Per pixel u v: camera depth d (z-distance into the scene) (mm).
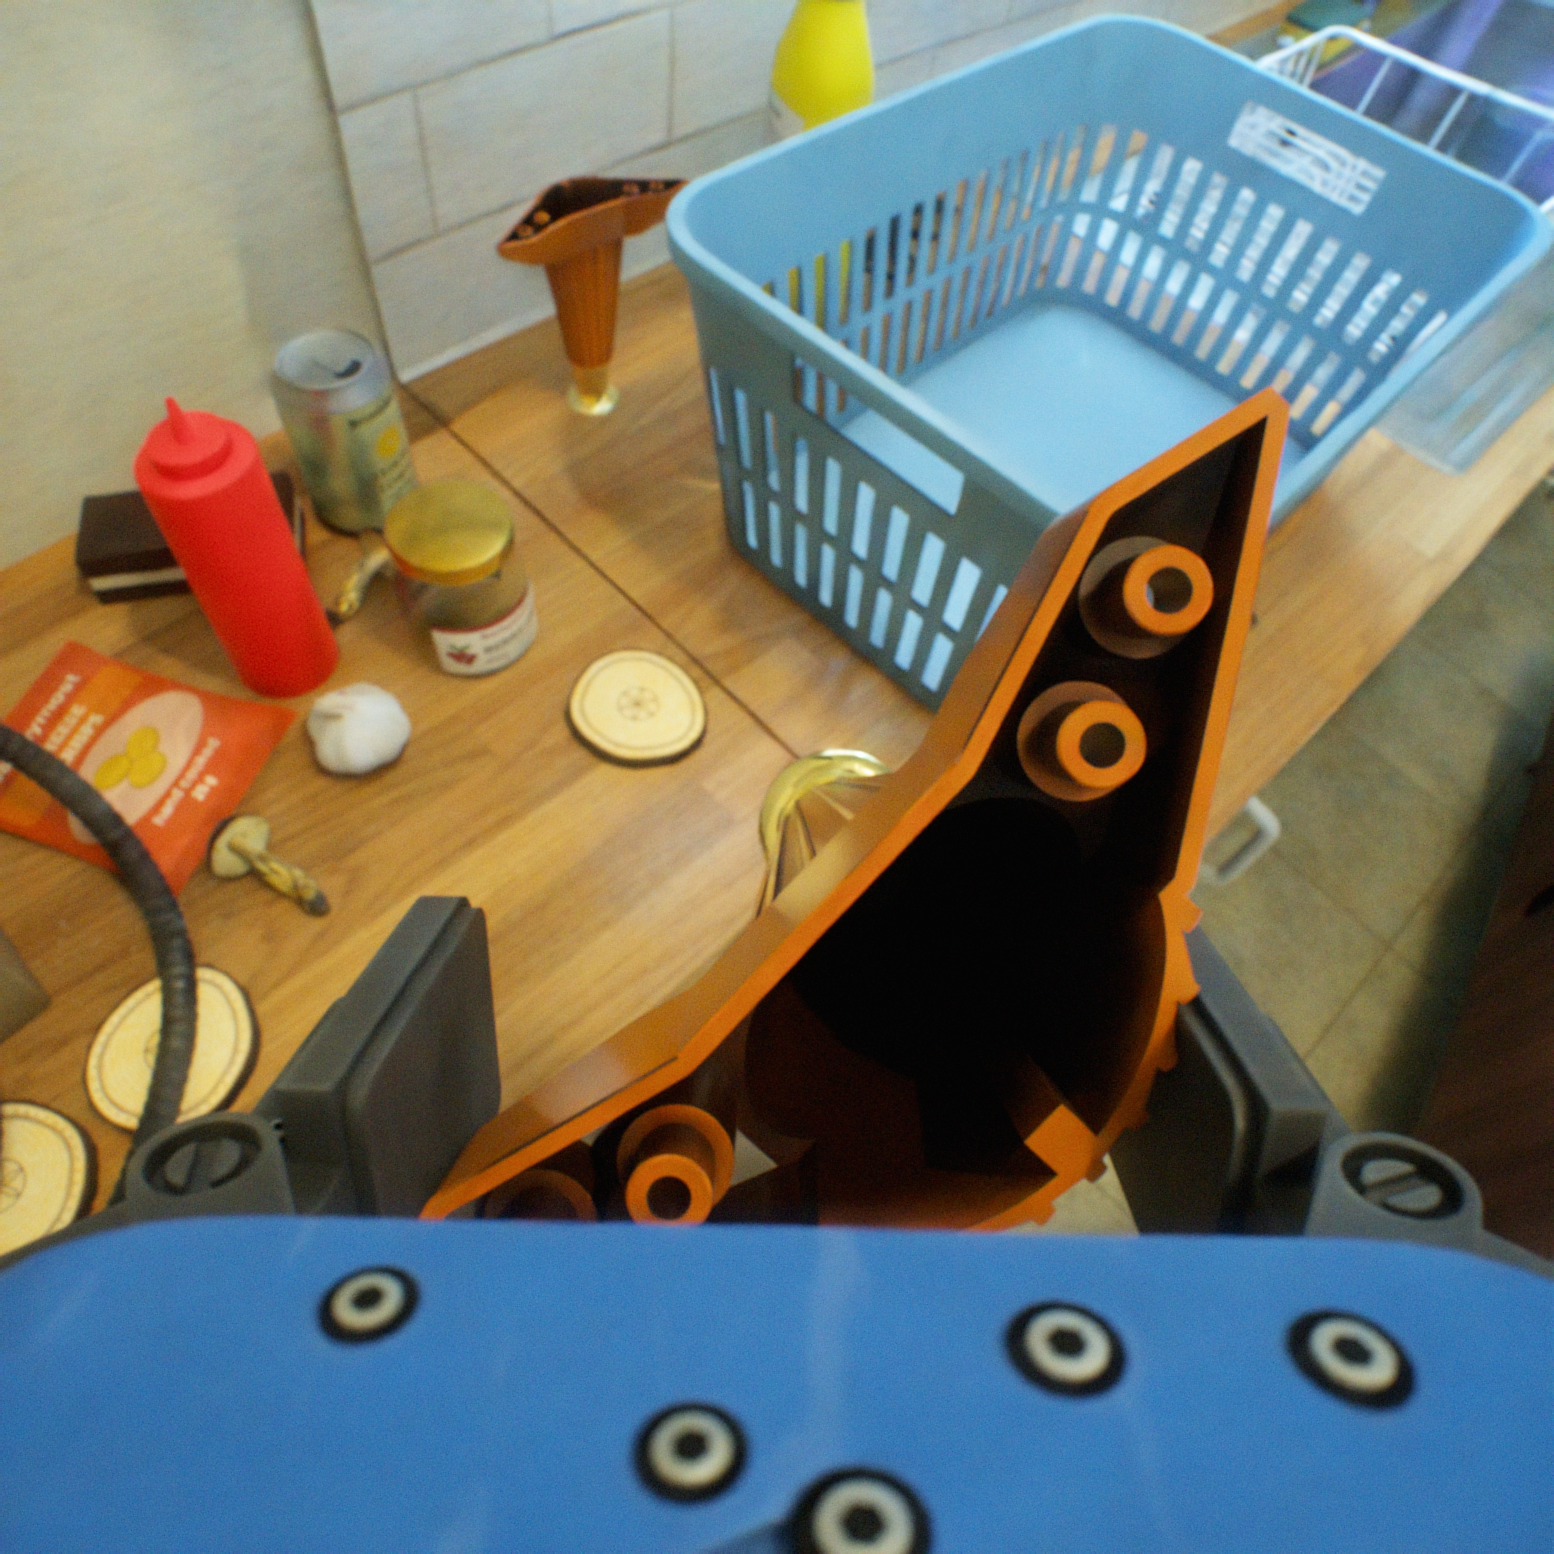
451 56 614
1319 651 688
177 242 585
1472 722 1849
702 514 707
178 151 552
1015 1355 52
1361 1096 1473
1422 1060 1508
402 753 591
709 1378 51
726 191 552
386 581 654
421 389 748
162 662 610
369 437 609
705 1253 59
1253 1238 59
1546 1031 1127
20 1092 479
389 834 564
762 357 528
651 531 695
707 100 773
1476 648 1945
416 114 625
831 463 737
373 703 561
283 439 711
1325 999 1547
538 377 764
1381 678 1883
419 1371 51
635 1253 59
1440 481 792
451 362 765
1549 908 1288
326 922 536
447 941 118
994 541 487
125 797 547
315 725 559
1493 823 1738
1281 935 1596
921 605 573
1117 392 804
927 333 768
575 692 610
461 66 623
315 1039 99
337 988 519
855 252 657
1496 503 785
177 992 484
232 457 484
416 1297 55
